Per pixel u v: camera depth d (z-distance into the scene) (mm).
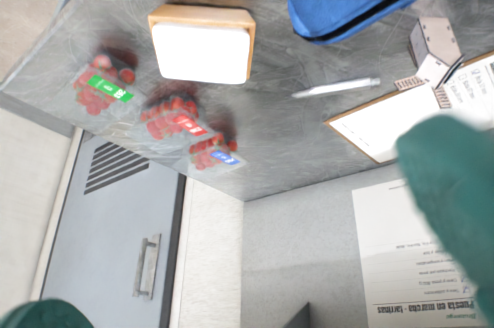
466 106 586
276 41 475
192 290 1067
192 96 586
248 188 938
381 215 758
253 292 894
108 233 1479
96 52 502
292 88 562
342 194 836
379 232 747
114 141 728
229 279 992
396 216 737
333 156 764
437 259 658
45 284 1685
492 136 51
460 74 516
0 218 1776
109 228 1489
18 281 1761
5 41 1676
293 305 811
